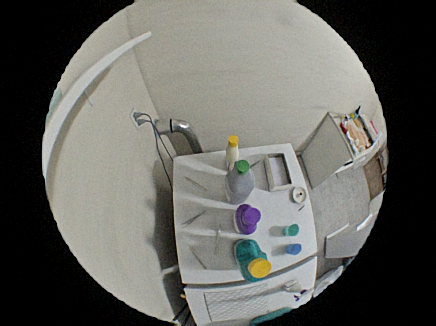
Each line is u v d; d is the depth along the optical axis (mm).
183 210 611
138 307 140
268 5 300
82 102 233
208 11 379
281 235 516
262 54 639
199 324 201
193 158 750
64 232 88
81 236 157
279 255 462
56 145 133
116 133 457
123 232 380
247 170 408
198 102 942
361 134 896
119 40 324
